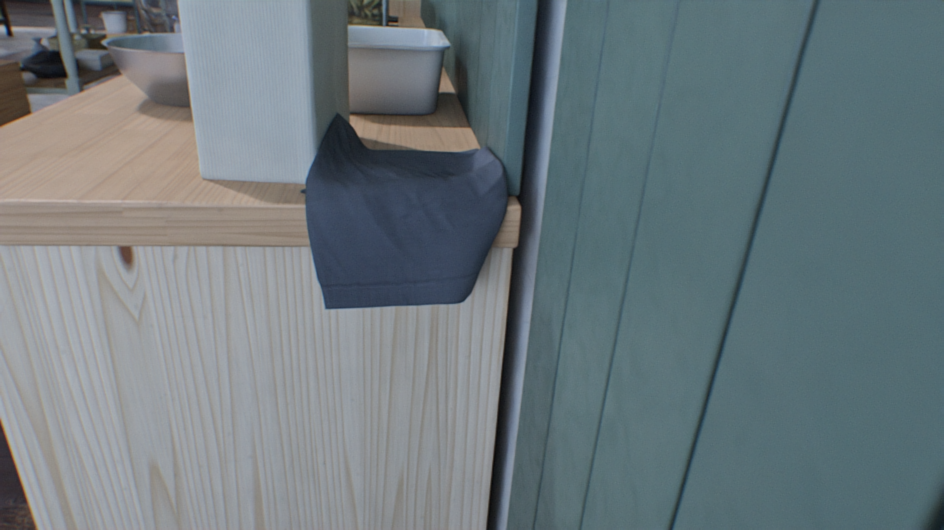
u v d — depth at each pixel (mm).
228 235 507
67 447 604
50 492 625
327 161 540
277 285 553
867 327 156
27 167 547
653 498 284
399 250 512
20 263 519
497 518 762
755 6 205
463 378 619
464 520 705
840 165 165
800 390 181
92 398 583
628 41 318
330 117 592
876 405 153
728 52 222
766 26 199
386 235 508
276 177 543
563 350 436
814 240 176
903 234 145
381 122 763
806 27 182
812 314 176
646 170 297
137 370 575
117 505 642
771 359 195
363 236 507
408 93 784
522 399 571
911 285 143
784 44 190
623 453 321
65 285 532
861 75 158
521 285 628
